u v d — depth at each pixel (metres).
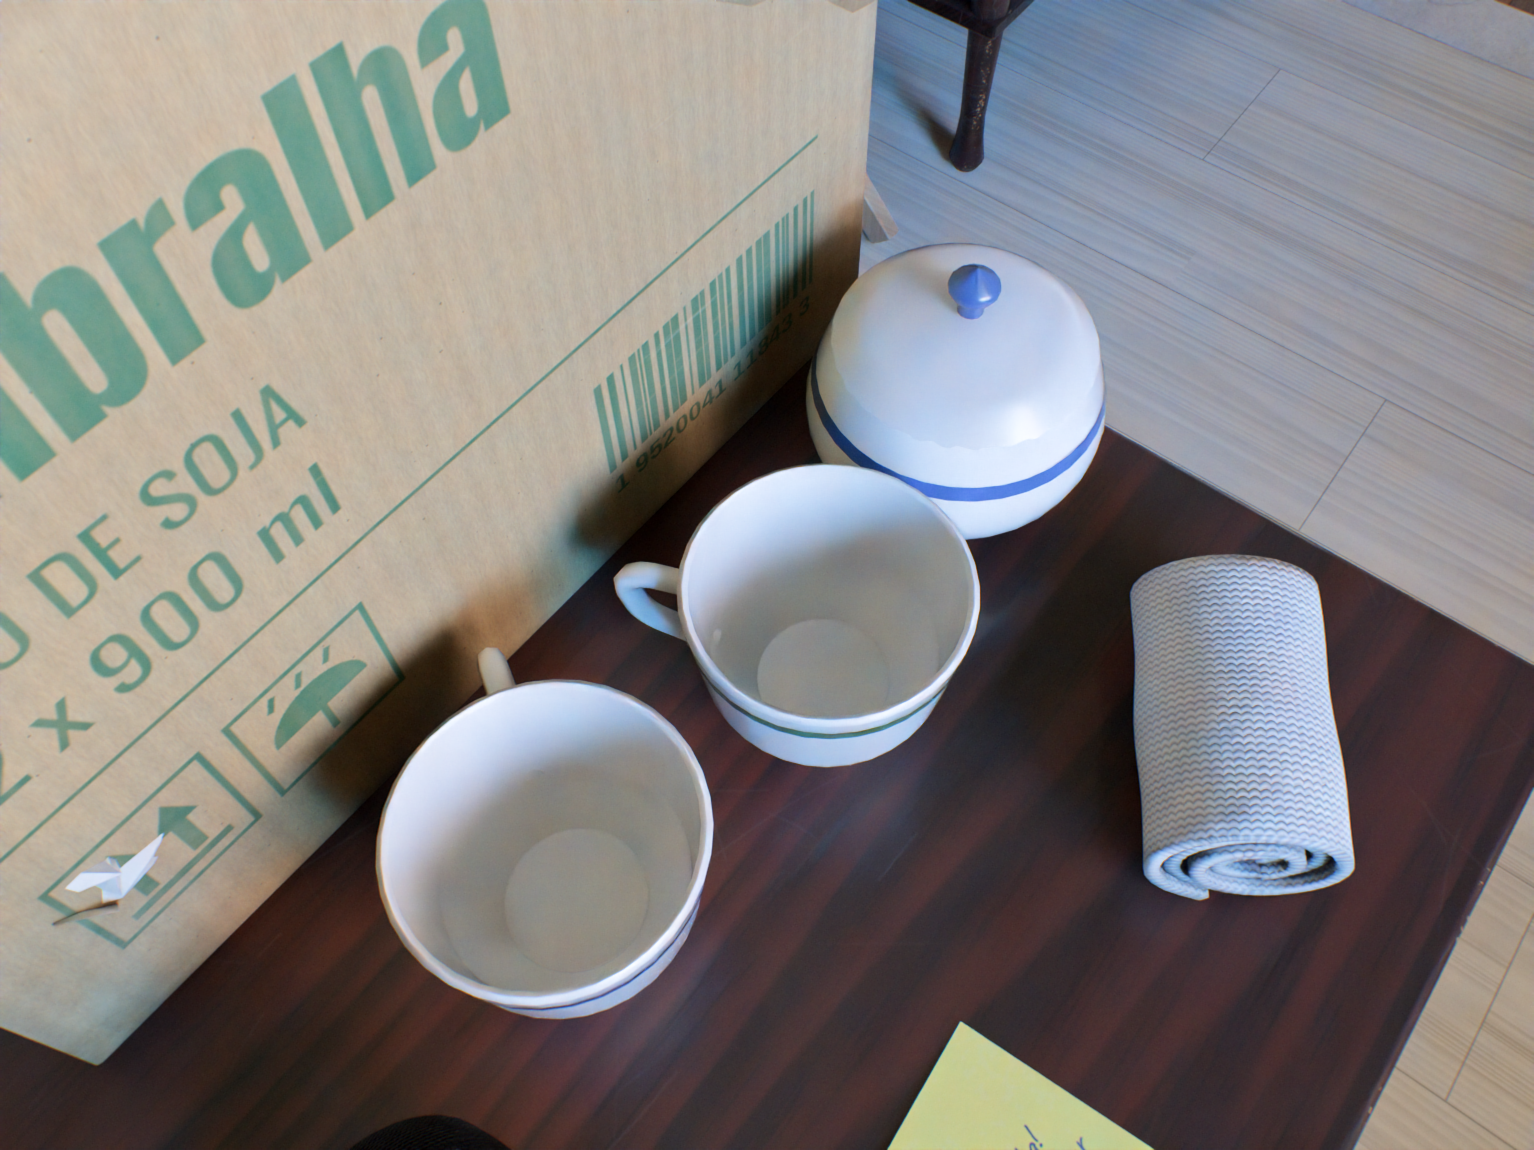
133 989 0.341
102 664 0.266
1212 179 1.448
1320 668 0.361
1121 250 1.394
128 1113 0.343
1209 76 1.536
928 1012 0.355
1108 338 1.331
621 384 0.373
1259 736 0.341
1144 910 0.369
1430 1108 0.951
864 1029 0.353
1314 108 1.506
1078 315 0.386
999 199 1.435
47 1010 0.316
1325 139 1.479
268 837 0.354
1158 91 1.524
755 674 0.400
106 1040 0.344
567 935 0.361
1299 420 1.274
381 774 0.385
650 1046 0.351
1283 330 1.334
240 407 0.258
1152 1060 0.348
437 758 0.334
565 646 0.414
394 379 0.291
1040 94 1.523
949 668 0.339
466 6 0.248
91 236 0.210
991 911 0.369
